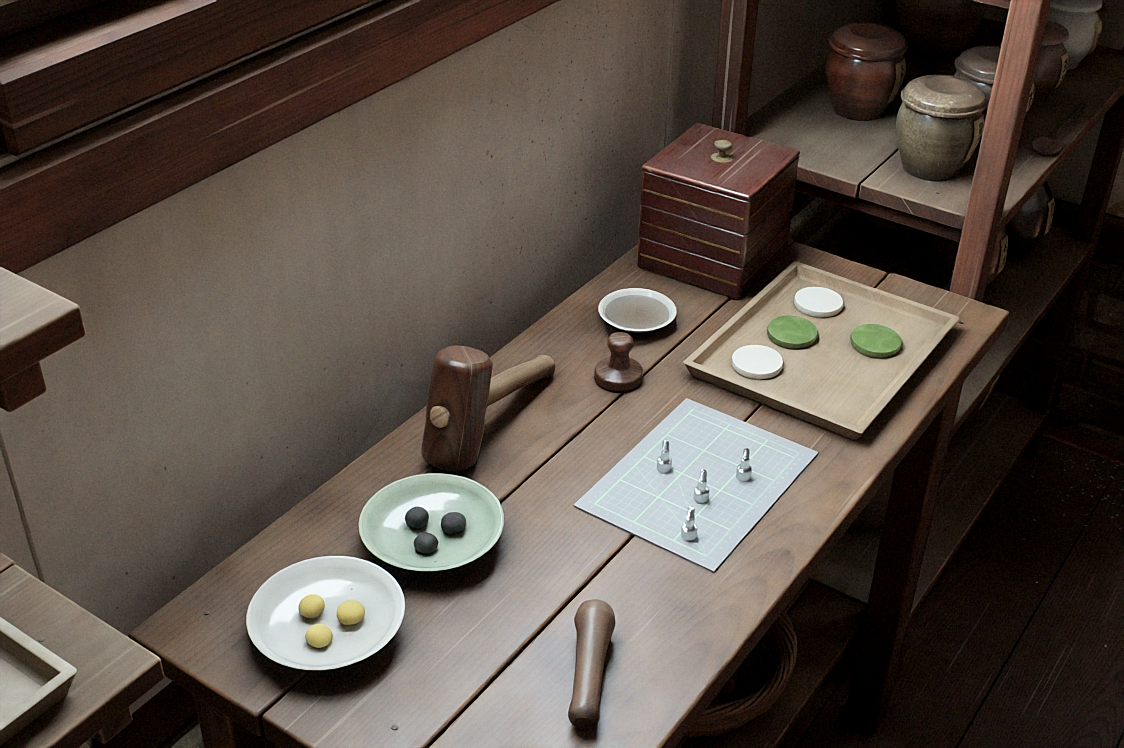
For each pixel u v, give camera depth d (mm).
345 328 1557
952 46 2278
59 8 1137
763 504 1487
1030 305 2345
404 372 1688
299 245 1440
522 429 1594
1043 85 2120
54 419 1242
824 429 1601
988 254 1864
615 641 1325
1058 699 2304
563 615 1352
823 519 1473
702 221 1793
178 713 1524
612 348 1636
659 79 1970
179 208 1279
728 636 1332
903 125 1913
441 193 1620
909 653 2384
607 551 1428
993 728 2252
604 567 1410
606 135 1899
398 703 1259
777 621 2015
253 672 1287
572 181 1866
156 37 1167
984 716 2272
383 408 1677
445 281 1693
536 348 1729
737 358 1684
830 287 1838
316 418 1571
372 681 1280
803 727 2249
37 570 1294
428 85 1527
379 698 1264
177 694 1511
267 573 1395
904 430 1602
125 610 1413
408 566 1365
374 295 1581
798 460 1550
